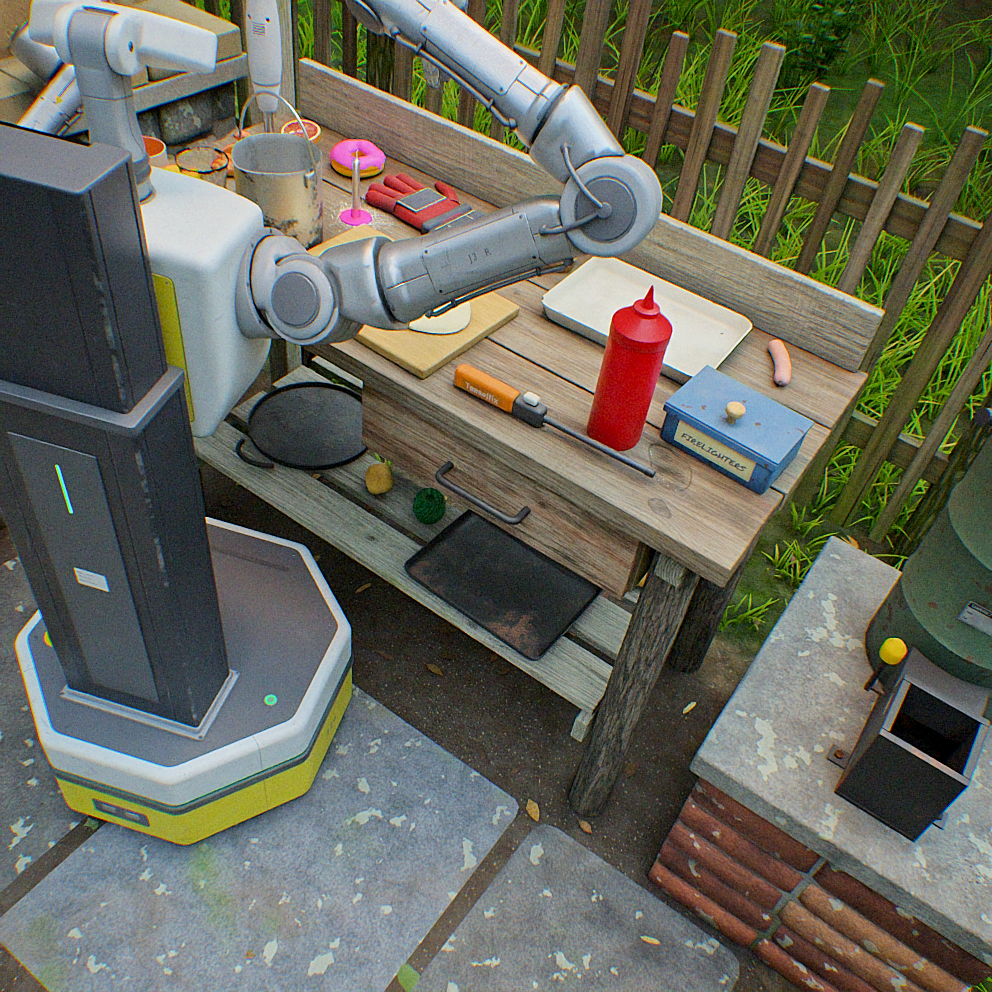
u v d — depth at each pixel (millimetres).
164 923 1537
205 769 1469
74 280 933
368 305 1081
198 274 1038
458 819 1728
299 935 1551
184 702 1438
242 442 1894
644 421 1276
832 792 1359
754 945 1617
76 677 1473
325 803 1716
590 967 1575
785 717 1441
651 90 3695
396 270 1066
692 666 2014
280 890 1598
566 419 1323
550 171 989
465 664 1971
